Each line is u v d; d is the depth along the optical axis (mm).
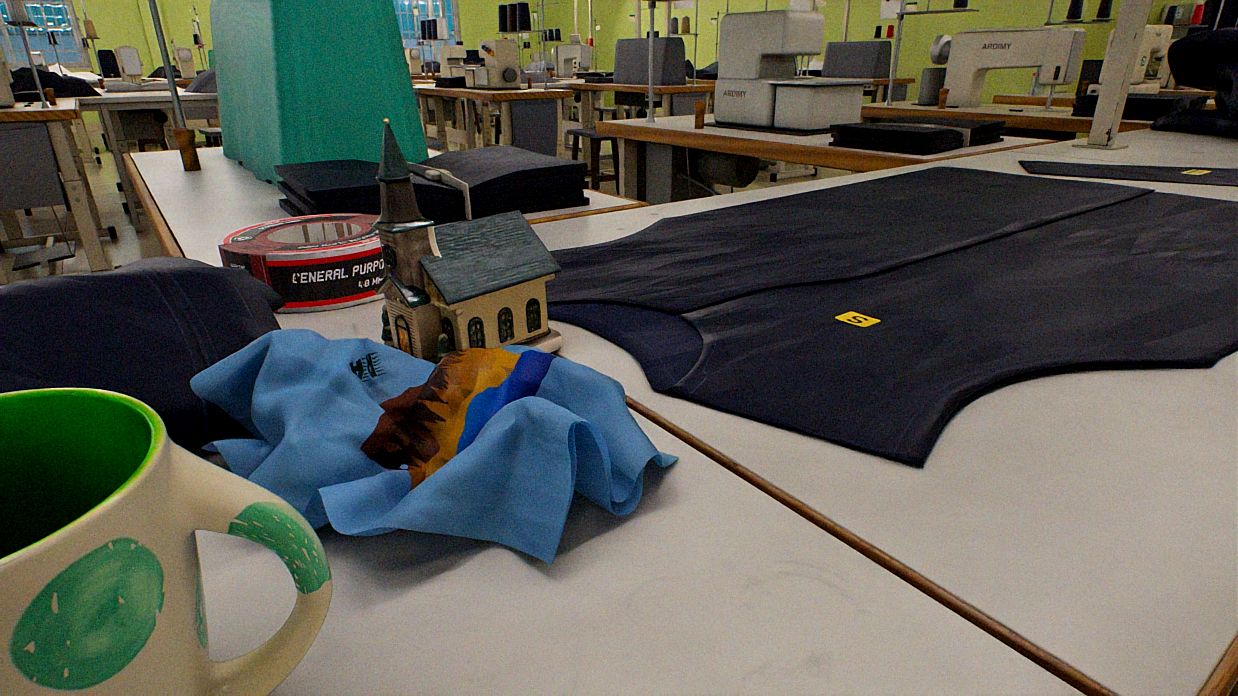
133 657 148
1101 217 807
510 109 3985
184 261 451
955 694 210
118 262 3417
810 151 1498
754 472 323
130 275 360
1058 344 452
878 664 221
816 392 391
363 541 278
